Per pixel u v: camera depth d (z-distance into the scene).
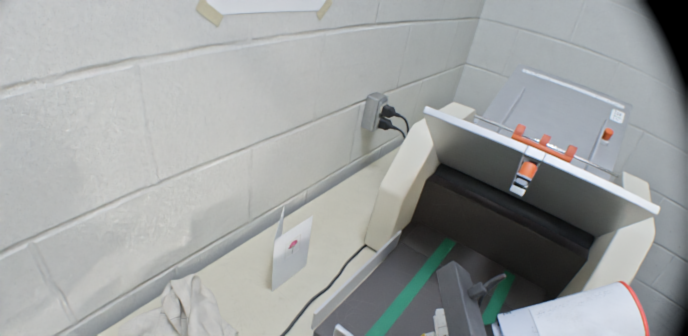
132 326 0.565
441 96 1.450
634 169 1.215
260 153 0.721
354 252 0.806
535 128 0.840
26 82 0.345
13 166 0.374
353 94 0.894
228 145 0.640
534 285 0.673
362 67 0.865
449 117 0.483
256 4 0.534
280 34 0.606
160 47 0.451
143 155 0.513
